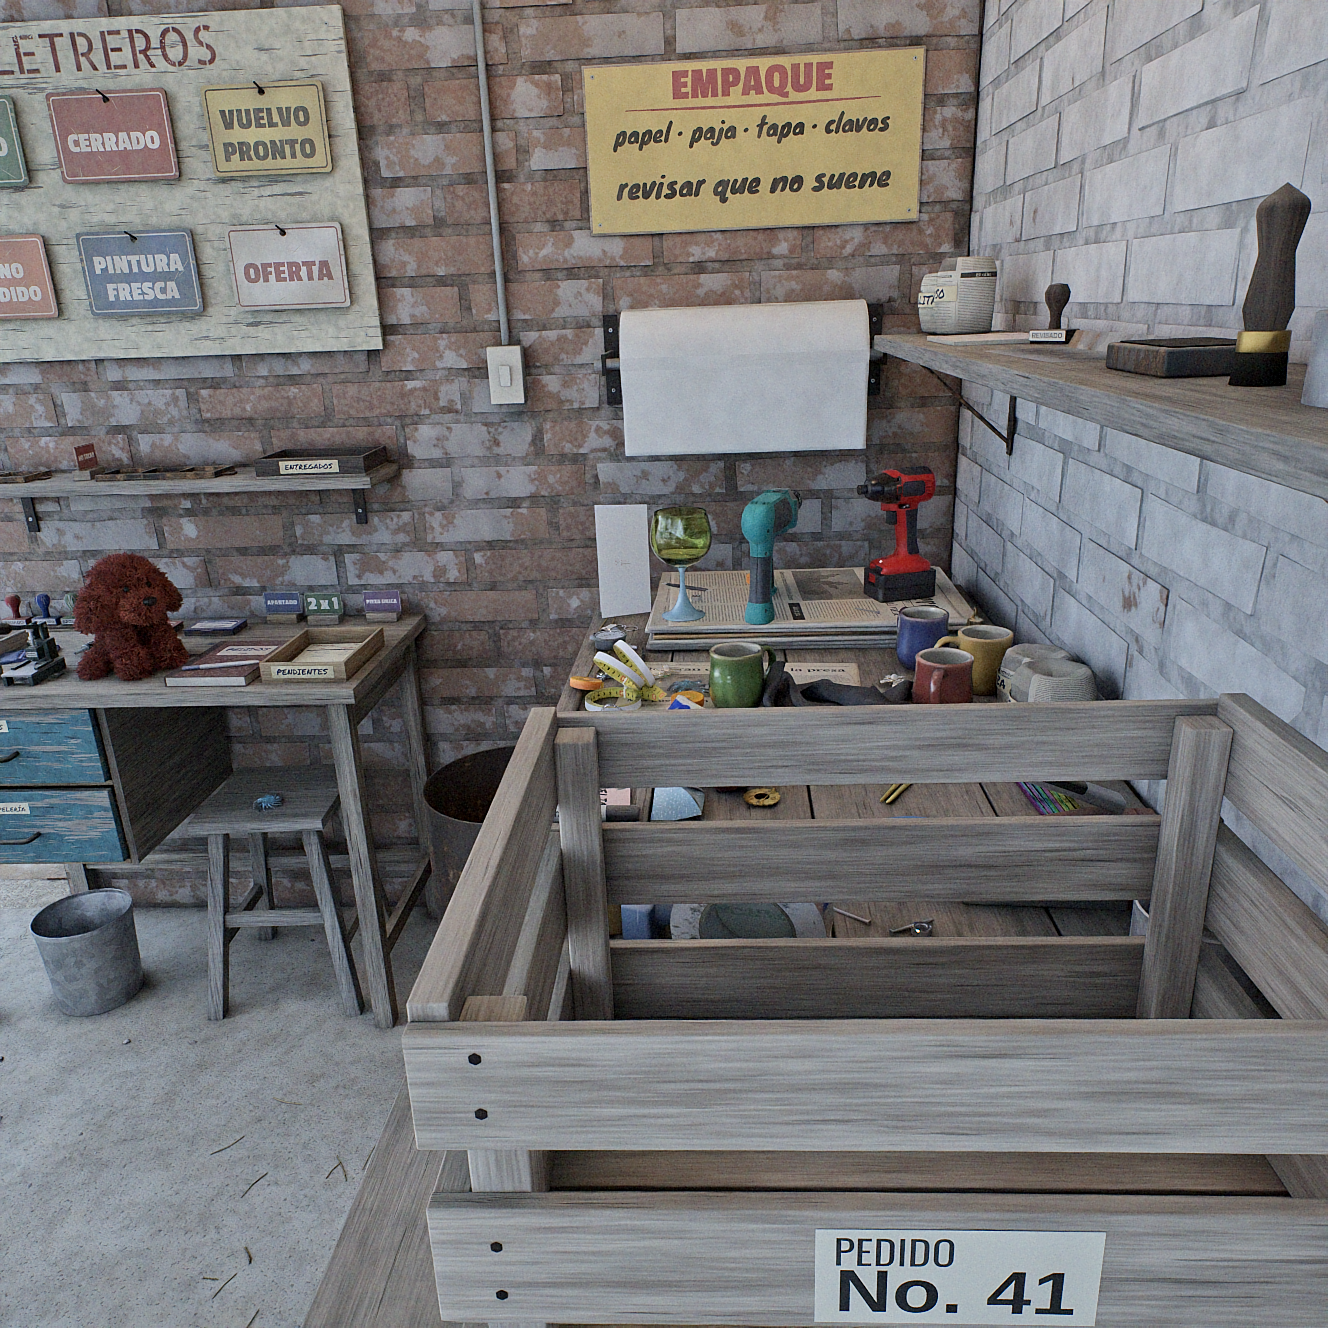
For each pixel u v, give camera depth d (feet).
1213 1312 1.505
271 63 6.649
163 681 6.606
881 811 4.010
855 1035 1.377
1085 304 4.680
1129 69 4.138
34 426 7.592
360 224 6.934
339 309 7.123
